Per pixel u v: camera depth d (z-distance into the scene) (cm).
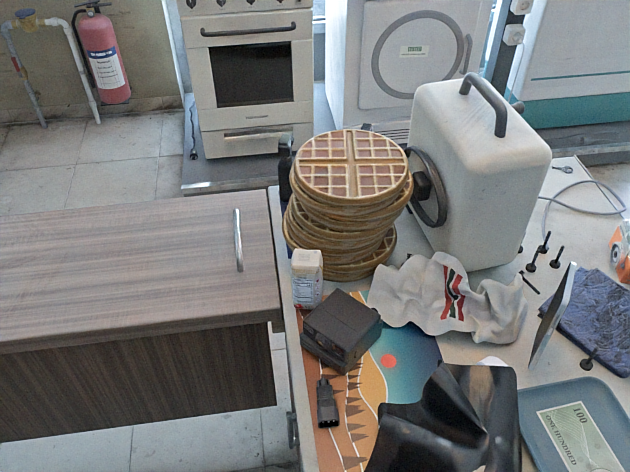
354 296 87.9
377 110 244.2
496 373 74.6
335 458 69.4
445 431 68.1
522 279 89.5
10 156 273.0
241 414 175.1
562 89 249.4
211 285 90.6
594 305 85.4
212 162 252.0
